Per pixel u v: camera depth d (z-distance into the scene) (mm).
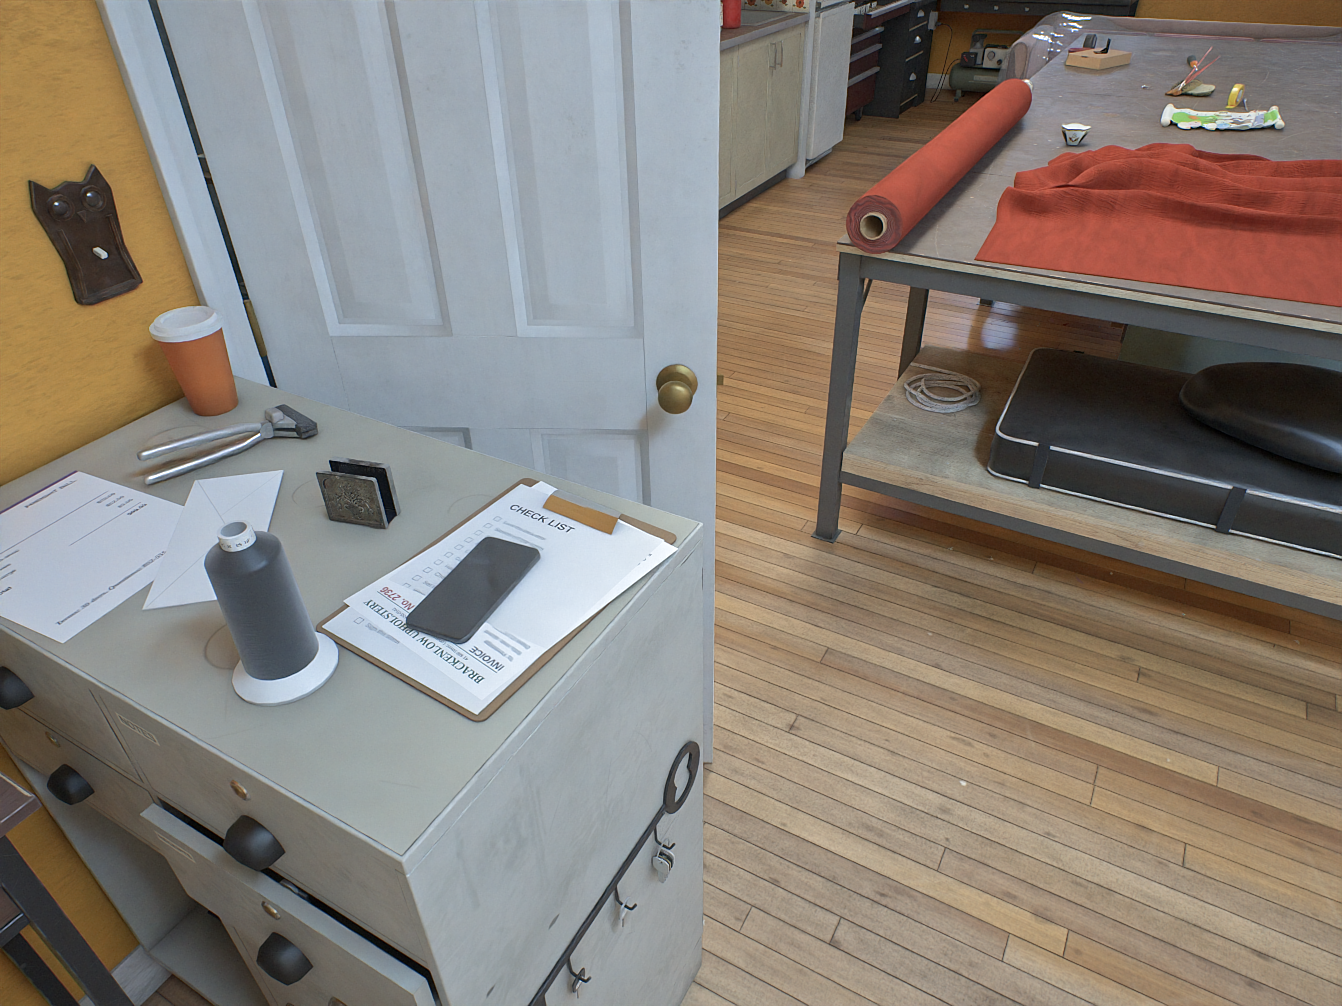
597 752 940
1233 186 2186
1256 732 1990
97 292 1164
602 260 1300
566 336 1371
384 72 1174
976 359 2840
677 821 1240
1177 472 2071
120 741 906
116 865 1401
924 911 1666
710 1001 1541
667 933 1346
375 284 1343
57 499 1085
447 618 880
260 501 1068
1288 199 2148
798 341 3664
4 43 1010
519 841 839
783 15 4916
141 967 1533
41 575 967
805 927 1645
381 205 1272
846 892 1699
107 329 1197
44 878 1336
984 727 2016
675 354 1378
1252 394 2074
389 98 1193
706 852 1774
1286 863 1731
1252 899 1672
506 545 973
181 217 1226
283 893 858
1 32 1005
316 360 1421
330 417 1237
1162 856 1748
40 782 1253
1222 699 2069
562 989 1036
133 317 1223
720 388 3347
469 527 1016
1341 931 1620
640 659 972
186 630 893
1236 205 2189
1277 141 2740
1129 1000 1529
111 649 873
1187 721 2019
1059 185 2232
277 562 763
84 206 1121
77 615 913
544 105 1181
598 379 1411
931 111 6974
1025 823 1814
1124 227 2124
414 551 989
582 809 946
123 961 1502
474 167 1232
